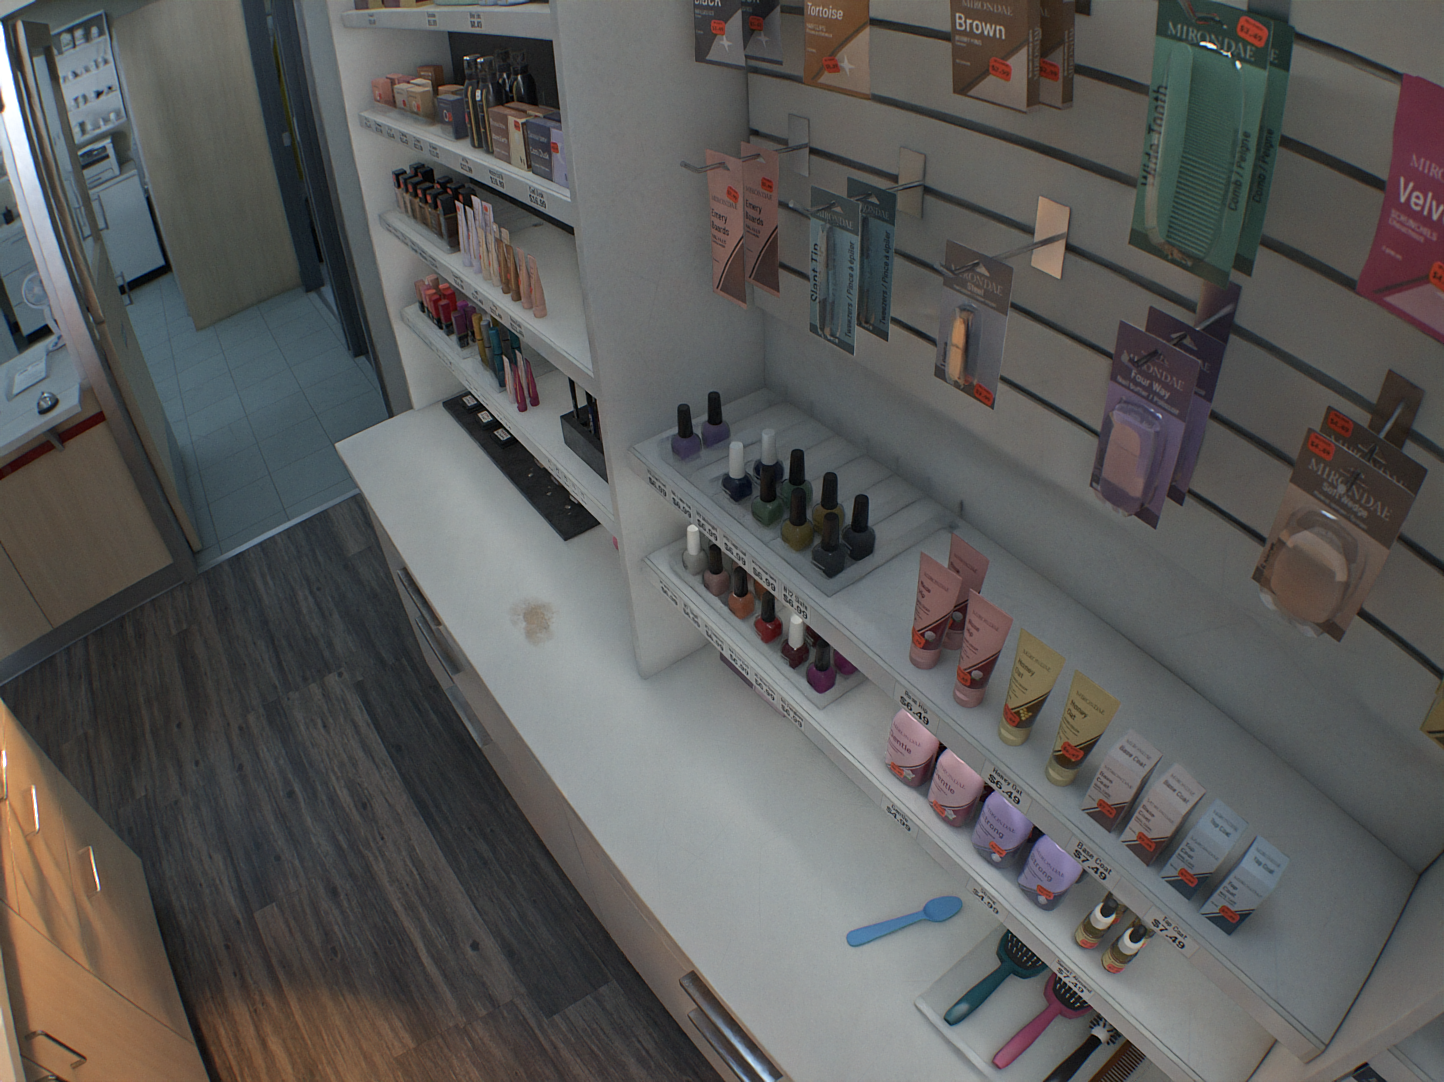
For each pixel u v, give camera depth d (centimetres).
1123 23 49.4
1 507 219.9
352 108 145.9
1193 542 66.3
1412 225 31.8
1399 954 46.4
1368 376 46.4
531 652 138.7
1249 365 54.9
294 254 469.7
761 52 74.6
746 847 111.6
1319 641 58.0
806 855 110.3
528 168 100.1
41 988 99.1
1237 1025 64.7
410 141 126.7
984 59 50.4
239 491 324.3
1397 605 50.3
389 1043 166.4
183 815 210.5
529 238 142.7
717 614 110.1
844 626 83.4
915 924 101.6
